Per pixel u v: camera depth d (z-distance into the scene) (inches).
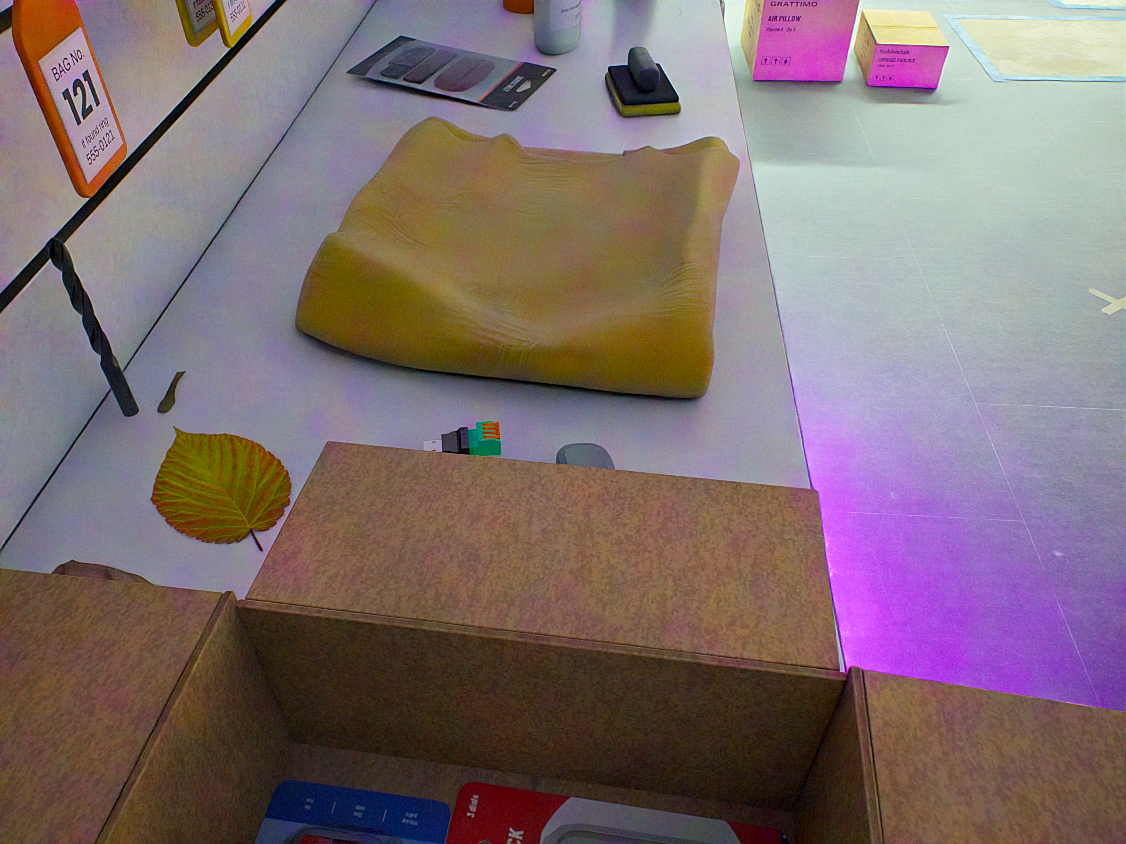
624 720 13.37
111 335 22.90
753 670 11.97
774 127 115.53
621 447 21.31
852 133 114.15
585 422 21.96
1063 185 103.75
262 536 19.30
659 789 14.77
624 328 21.91
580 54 40.03
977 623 59.15
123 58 22.86
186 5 22.43
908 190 102.98
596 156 32.10
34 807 10.45
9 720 11.29
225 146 28.99
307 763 15.26
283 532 13.84
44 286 20.11
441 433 21.69
